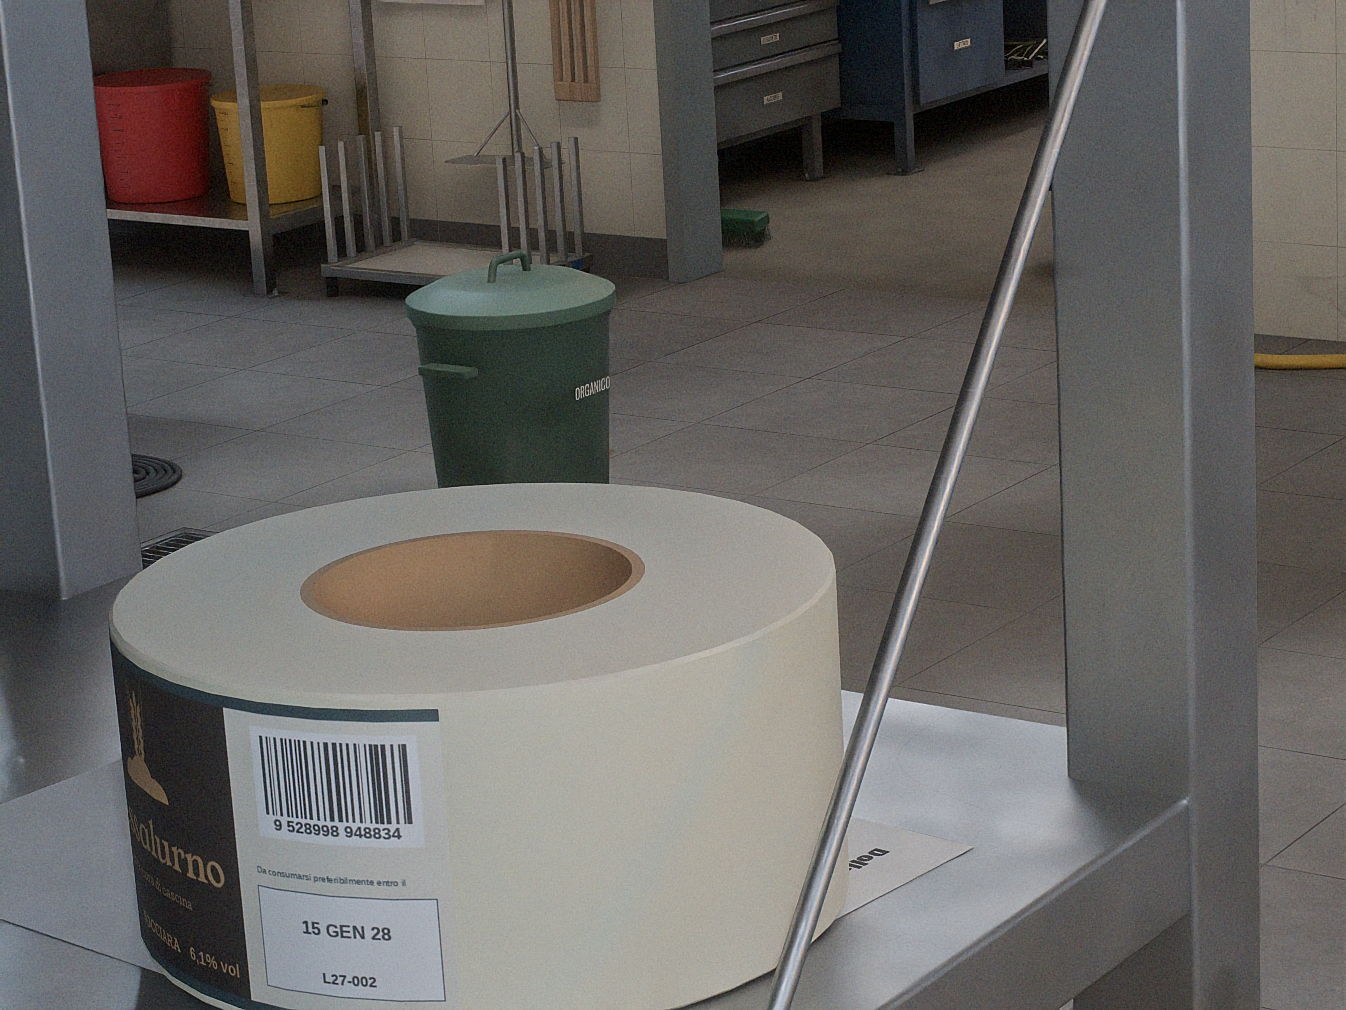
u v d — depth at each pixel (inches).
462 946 29.44
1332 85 275.08
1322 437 251.58
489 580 33.64
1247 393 34.36
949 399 268.93
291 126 326.89
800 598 30.88
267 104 325.18
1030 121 393.41
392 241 326.15
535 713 28.94
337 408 277.46
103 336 43.52
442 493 35.06
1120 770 34.86
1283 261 281.58
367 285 324.41
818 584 31.26
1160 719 34.43
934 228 335.68
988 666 205.06
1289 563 221.77
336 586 32.75
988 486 243.76
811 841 31.14
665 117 313.70
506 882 29.29
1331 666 201.47
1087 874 32.86
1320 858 172.76
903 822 34.29
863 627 213.80
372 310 313.35
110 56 339.90
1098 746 34.94
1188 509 33.65
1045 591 218.90
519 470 225.64
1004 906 32.04
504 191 305.65
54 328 42.80
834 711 31.60
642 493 34.63
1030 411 263.84
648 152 316.41
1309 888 169.06
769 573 31.69
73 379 43.17
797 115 359.17
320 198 330.53
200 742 29.86
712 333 296.24
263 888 29.83
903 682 203.09
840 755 32.00
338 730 29.05
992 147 378.14
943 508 29.53
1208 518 33.95
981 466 249.09
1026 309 298.47
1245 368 34.26
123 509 44.17
